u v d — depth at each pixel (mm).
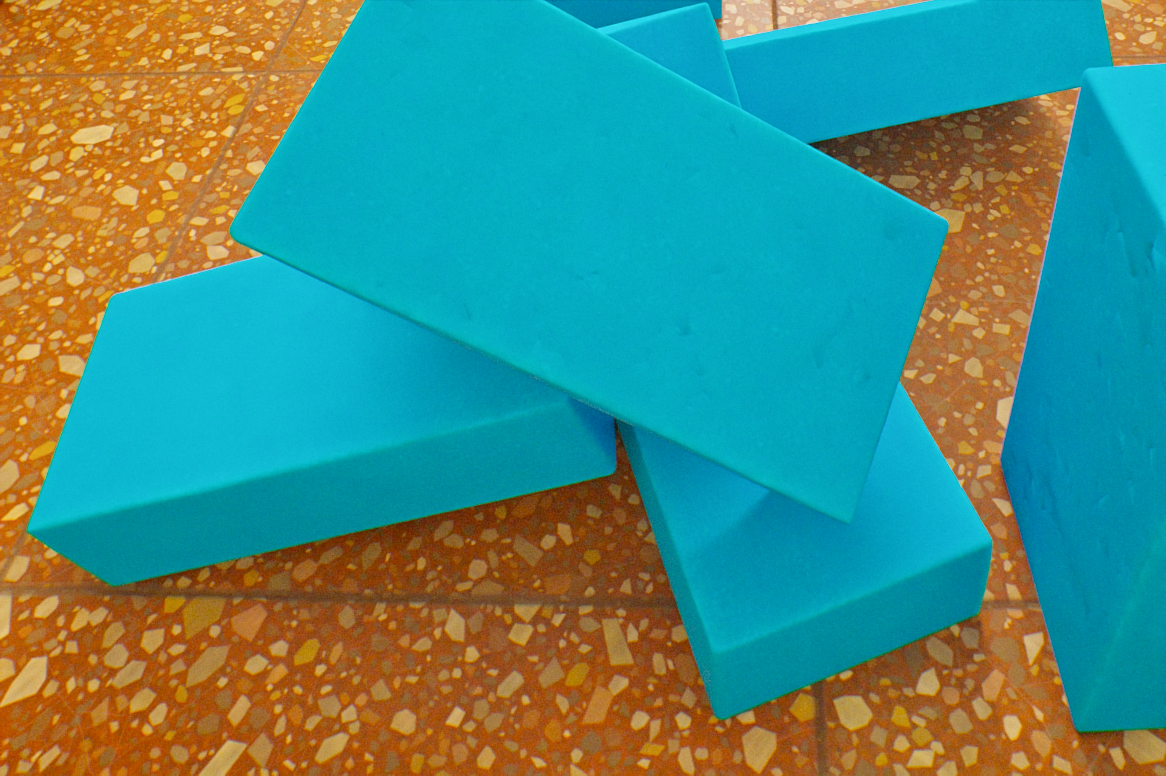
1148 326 273
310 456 360
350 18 687
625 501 420
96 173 584
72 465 385
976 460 427
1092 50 514
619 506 419
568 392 311
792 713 357
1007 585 387
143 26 692
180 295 433
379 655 379
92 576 406
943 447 432
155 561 391
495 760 350
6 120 623
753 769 345
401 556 407
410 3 313
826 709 358
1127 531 294
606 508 418
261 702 368
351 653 379
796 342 330
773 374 325
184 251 536
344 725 361
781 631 333
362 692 369
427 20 313
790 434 323
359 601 394
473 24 318
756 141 340
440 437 354
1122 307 290
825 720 355
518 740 355
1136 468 286
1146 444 278
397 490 372
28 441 453
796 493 320
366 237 295
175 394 396
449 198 304
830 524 358
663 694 364
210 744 358
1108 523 308
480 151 310
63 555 382
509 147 313
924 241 353
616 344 311
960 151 564
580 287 311
